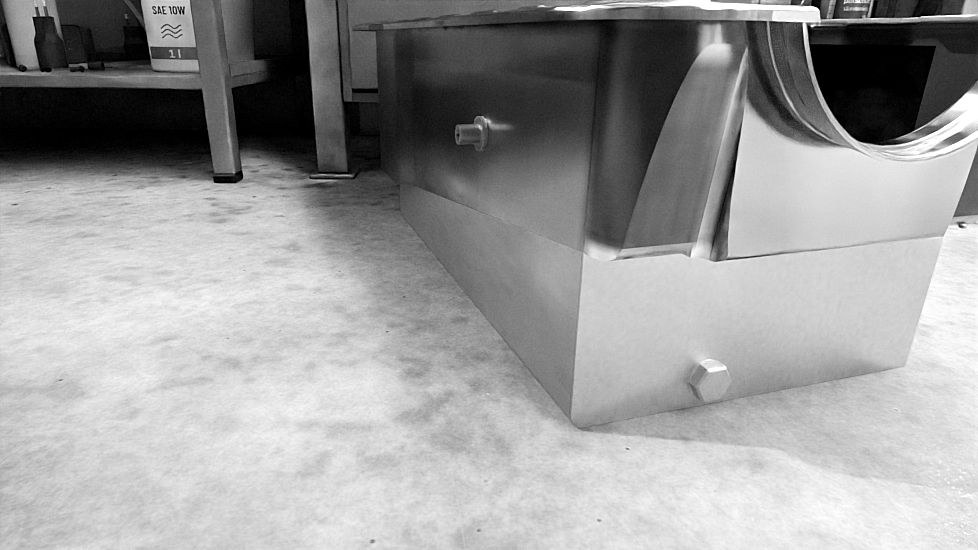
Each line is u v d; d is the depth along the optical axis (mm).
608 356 298
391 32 567
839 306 336
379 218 661
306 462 280
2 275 490
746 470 279
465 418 314
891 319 353
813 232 272
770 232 264
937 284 502
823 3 1097
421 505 255
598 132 251
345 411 319
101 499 256
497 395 335
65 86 761
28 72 803
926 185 283
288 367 360
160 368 357
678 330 306
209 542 235
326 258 539
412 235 606
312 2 769
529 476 273
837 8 891
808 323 333
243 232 607
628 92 235
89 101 1238
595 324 289
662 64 227
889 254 334
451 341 394
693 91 231
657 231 257
